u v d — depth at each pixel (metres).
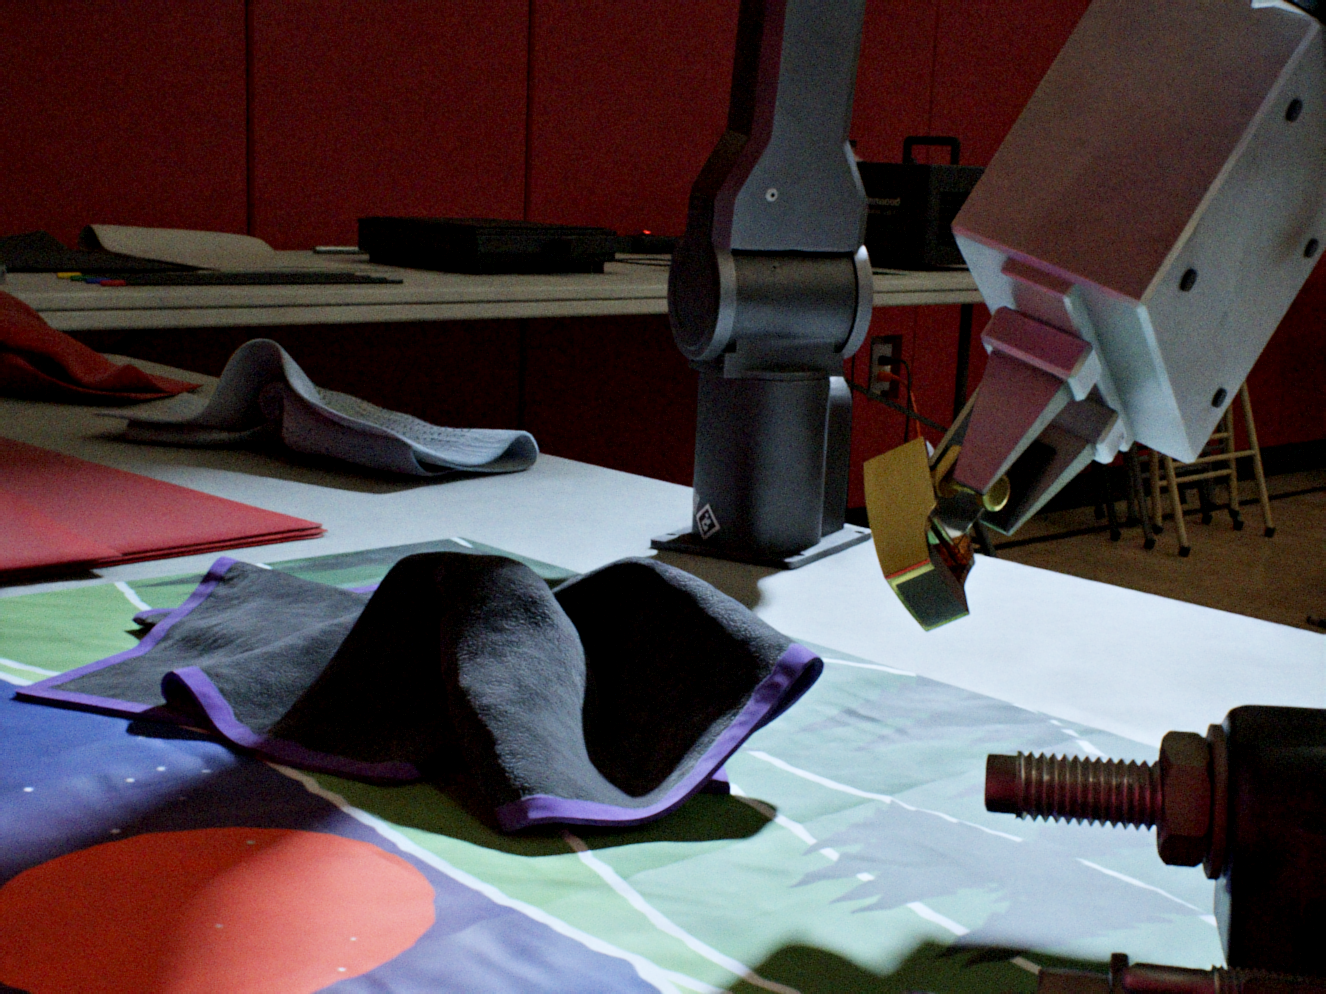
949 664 0.691
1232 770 0.195
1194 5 0.477
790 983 0.414
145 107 3.029
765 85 0.816
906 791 0.543
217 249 2.944
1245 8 0.472
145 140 3.037
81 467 0.988
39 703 0.594
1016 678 0.676
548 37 3.569
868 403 4.407
